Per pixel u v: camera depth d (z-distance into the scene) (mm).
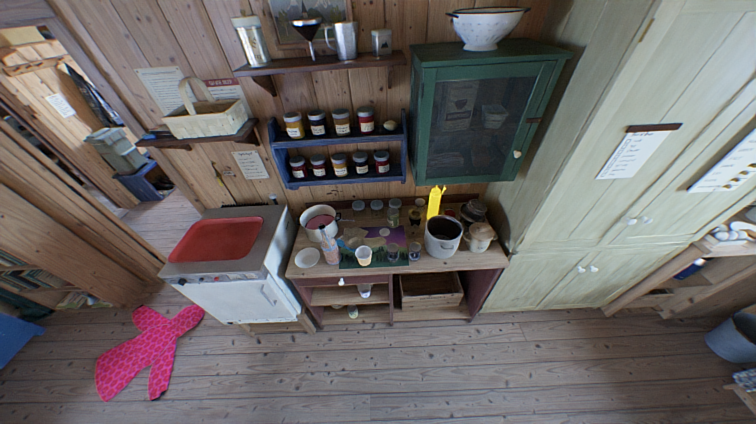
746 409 1391
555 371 1596
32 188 1449
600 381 1541
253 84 1086
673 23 586
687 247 1308
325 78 1076
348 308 1790
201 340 1874
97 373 1721
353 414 1494
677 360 1596
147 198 3234
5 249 1489
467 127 928
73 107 2590
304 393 1587
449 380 1596
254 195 1554
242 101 1135
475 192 1579
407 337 1809
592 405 1456
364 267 1279
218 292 1261
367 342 1799
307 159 1372
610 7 670
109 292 1954
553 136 928
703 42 615
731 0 551
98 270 1886
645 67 656
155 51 985
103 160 2858
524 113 886
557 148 910
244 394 1600
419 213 1453
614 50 668
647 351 1646
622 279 1521
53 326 2019
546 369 1608
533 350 1696
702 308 1669
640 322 1787
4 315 1774
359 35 967
